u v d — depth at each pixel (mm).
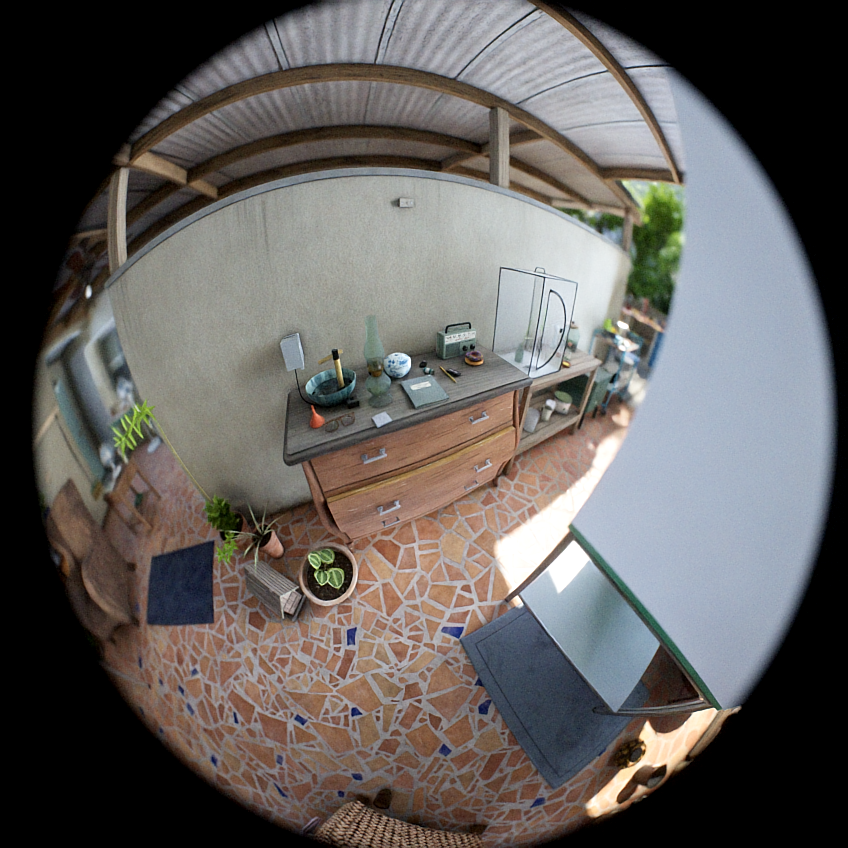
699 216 91
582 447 1937
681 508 246
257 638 735
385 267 985
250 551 1148
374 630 927
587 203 2091
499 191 943
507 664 771
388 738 466
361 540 1335
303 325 945
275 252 700
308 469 838
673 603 233
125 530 736
